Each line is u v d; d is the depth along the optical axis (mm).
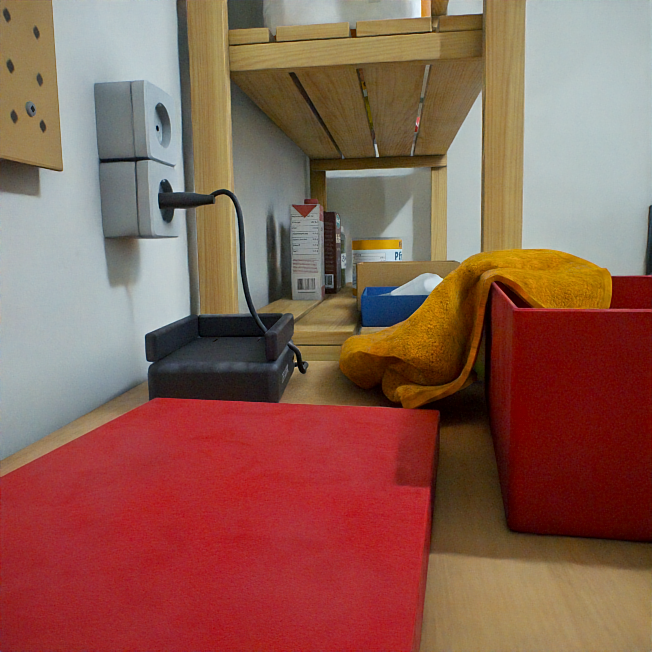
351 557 186
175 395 434
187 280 707
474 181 1673
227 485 244
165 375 432
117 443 300
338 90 898
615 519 238
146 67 590
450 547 238
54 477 256
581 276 437
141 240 578
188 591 169
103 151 492
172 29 659
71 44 451
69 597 166
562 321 233
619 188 1627
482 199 660
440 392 404
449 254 1709
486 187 651
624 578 213
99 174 495
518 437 243
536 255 498
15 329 385
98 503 229
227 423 331
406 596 164
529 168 1650
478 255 519
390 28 661
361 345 500
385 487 239
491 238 658
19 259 389
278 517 214
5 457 374
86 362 474
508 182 647
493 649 177
